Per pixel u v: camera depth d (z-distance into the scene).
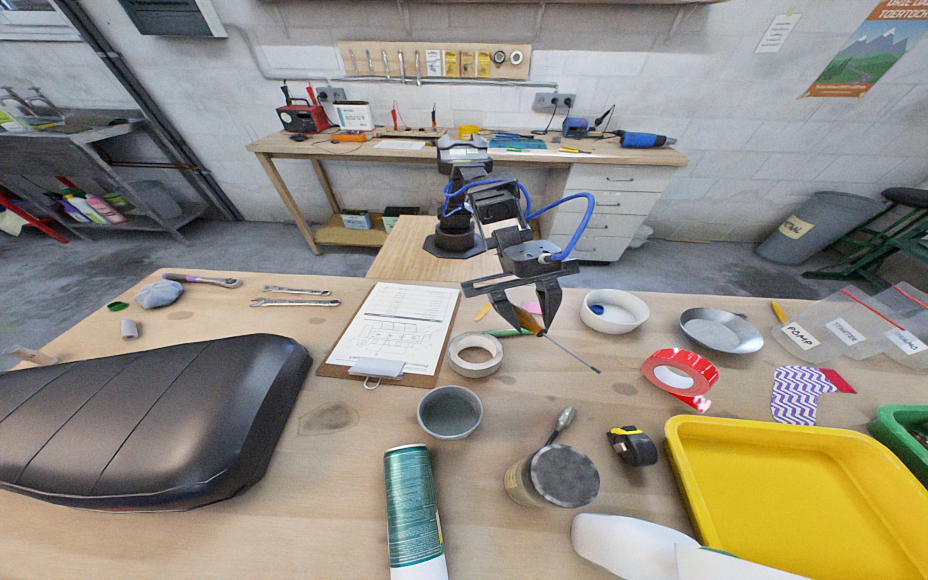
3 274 1.986
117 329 0.628
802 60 1.466
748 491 0.414
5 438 0.379
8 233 2.386
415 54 1.519
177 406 0.404
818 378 0.556
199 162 2.125
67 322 1.666
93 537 0.370
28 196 1.957
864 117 1.650
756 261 2.219
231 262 2.123
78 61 1.676
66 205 2.056
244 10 1.448
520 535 0.377
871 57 1.437
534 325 0.406
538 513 0.394
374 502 0.401
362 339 0.611
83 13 1.473
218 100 1.799
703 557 0.193
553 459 0.277
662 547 0.261
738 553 0.364
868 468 0.416
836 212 1.815
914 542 0.365
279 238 2.382
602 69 1.548
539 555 0.362
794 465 0.441
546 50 1.499
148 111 1.841
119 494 0.332
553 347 0.607
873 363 0.587
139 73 1.705
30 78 1.766
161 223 2.075
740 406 0.514
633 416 0.498
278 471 0.428
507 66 1.543
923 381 0.557
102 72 1.714
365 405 0.506
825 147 1.794
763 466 0.439
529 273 0.279
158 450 0.359
